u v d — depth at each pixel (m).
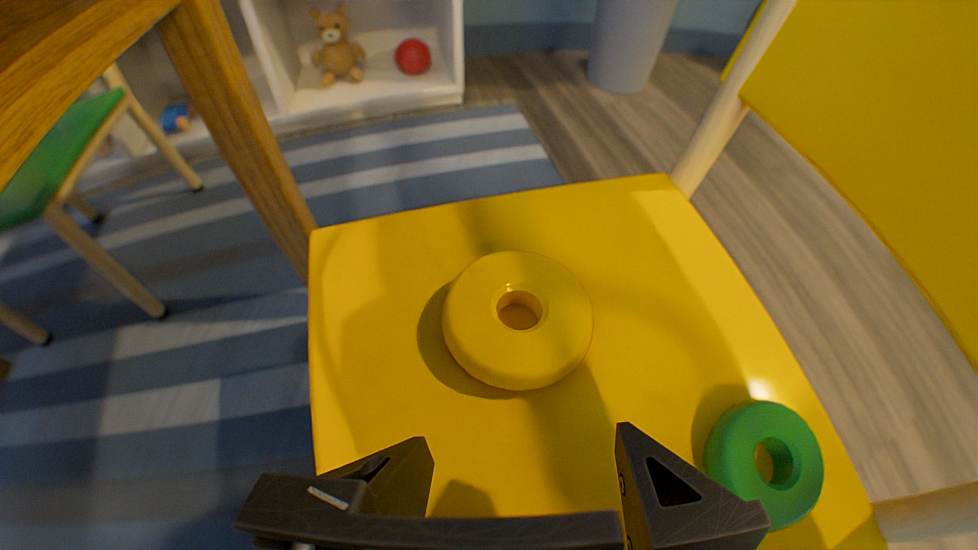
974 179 0.096
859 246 0.649
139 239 0.592
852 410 0.444
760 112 0.200
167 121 0.680
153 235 0.599
